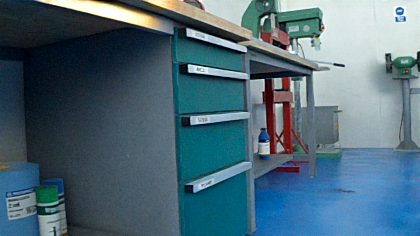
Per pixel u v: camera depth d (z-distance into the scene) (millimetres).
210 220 1260
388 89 4456
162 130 1135
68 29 1161
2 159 1401
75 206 1333
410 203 1988
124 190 1216
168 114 1123
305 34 4073
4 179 1103
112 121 1229
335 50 4754
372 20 4509
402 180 2593
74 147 1321
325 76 4831
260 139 2846
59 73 1347
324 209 2035
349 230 1656
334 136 4372
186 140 1140
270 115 3301
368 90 4575
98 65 1251
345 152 4302
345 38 4685
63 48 1333
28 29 1111
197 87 1209
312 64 2780
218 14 3155
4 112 1417
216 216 1300
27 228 1150
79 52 1294
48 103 1382
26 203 1153
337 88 4763
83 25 1123
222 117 1295
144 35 1156
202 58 1245
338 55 4739
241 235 1489
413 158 3523
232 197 1421
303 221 1850
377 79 4516
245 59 1709
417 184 2423
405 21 4310
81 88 1293
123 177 1216
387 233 1562
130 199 1205
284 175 3118
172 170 1123
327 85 4824
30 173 1180
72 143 1325
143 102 1165
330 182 2727
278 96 3381
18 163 1312
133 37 1176
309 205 2141
